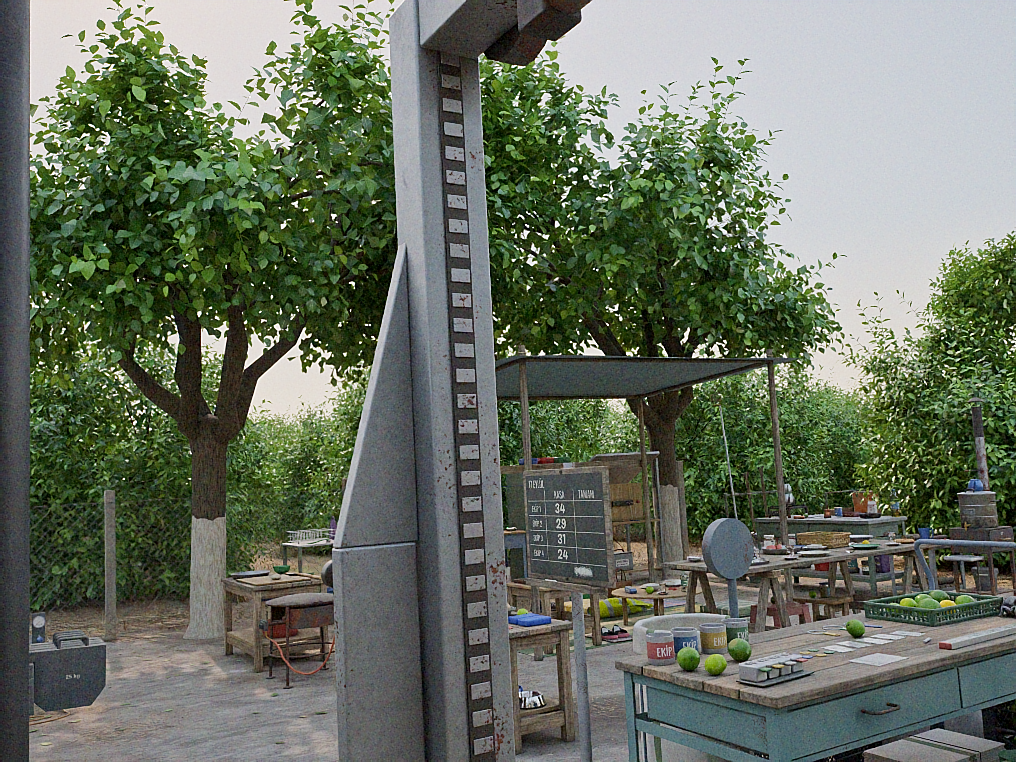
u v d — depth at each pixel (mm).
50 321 7010
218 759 4690
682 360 7826
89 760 4807
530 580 3301
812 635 3130
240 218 6674
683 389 11873
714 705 2561
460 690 814
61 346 9437
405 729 819
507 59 863
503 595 848
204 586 8679
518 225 8483
